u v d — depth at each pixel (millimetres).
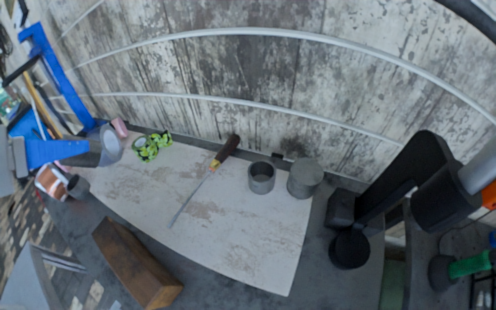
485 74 76
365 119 252
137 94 406
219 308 210
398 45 139
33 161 76
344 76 213
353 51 178
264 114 332
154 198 328
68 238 257
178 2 185
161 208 314
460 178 65
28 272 186
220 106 354
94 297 765
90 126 488
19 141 59
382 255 239
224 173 362
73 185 322
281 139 370
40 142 83
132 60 309
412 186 137
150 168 378
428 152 106
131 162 393
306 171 292
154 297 159
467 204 55
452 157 83
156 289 165
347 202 251
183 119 431
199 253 263
